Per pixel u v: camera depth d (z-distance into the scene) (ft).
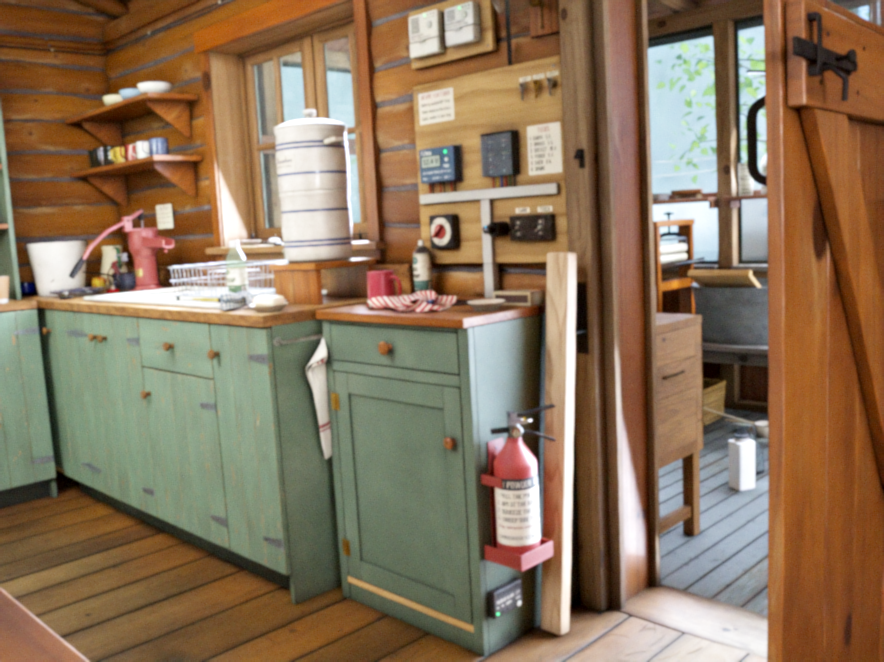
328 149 8.631
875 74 3.733
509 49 7.743
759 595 7.871
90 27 13.573
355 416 7.901
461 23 7.986
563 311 7.147
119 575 9.180
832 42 3.294
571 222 7.416
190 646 7.496
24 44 12.851
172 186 12.738
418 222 9.061
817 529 3.630
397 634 7.543
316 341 8.276
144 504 10.275
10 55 12.728
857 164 3.812
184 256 12.678
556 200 7.620
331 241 8.743
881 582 4.463
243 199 11.982
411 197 9.057
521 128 7.795
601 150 7.278
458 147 8.334
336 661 7.118
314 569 8.391
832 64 3.226
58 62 13.267
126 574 9.199
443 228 8.497
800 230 3.309
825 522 3.717
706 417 14.148
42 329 11.681
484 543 6.979
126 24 13.106
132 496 10.490
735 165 14.737
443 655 7.123
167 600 8.492
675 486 11.171
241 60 11.793
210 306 8.776
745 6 14.077
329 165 8.649
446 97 8.404
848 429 3.879
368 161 9.374
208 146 11.703
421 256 8.640
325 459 8.425
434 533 7.328
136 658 7.317
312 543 8.358
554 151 7.564
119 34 13.319
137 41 12.997
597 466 7.556
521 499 6.737
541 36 7.609
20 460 11.684
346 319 7.679
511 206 7.999
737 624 7.332
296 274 8.768
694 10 14.730
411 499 7.486
